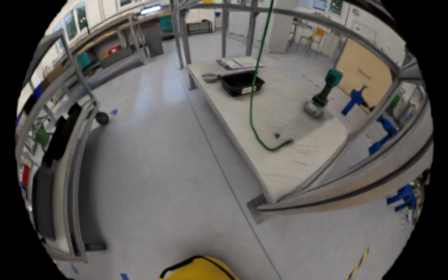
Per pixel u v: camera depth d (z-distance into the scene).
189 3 0.276
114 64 1.150
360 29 1.036
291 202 0.210
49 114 0.284
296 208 0.201
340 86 1.198
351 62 0.857
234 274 0.282
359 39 0.172
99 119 0.655
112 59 1.120
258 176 0.330
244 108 0.474
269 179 0.311
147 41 1.397
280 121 0.438
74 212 0.201
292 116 0.458
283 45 1.698
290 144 0.378
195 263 0.258
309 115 0.470
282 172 0.322
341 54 0.935
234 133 0.400
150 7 1.764
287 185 0.299
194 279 0.159
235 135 0.395
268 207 0.333
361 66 0.742
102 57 2.169
